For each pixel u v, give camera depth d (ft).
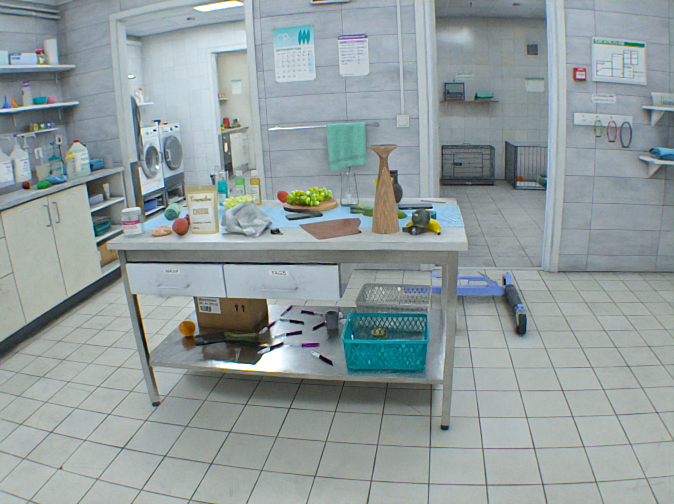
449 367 5.920
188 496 5.231
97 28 11.581
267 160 11.977
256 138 11.805
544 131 23.308
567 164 10.669
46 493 5.092
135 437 6.292
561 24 9.628
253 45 11.067
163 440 6.244
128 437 6.287
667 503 4.349
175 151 22.553
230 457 5.918
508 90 23.014
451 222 6.104
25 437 6.136
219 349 7.089
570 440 5.705
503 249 13.420
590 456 5.352
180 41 21.597
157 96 22.688
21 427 6.360
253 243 5.751
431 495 5.114
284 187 12.124
